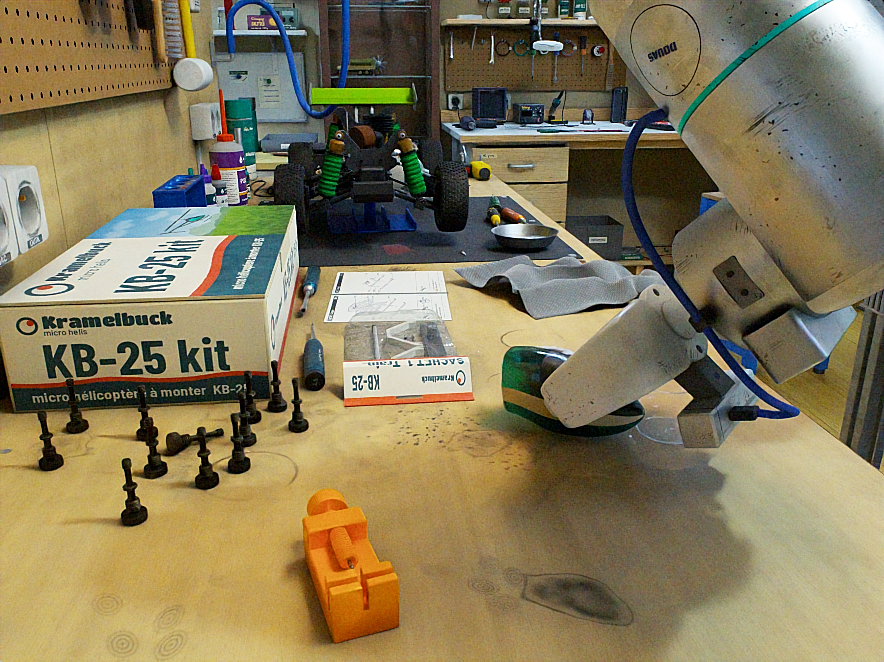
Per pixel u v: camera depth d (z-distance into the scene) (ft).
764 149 1.118
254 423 2.074
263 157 10.739
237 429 1.810
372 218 4.509
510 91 12.529
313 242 4.112
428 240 4.154
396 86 12.207
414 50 12.057
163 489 1.760
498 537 1.582
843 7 1.085
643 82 1.286
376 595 1.292
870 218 1.049
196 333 2.119
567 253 3.871
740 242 1.483
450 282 3.393
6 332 2.056
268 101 12.113
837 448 1.941
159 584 1.441
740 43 1.106
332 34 11.839
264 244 2.666
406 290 3.243
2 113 2.232
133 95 3.891
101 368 2.121
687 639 1.303
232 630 1.325
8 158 2.429
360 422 2.084
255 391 2.197
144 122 4.081
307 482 1.789
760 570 1.478
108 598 1.404
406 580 1.451
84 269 2.351
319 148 5.702
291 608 1.378
